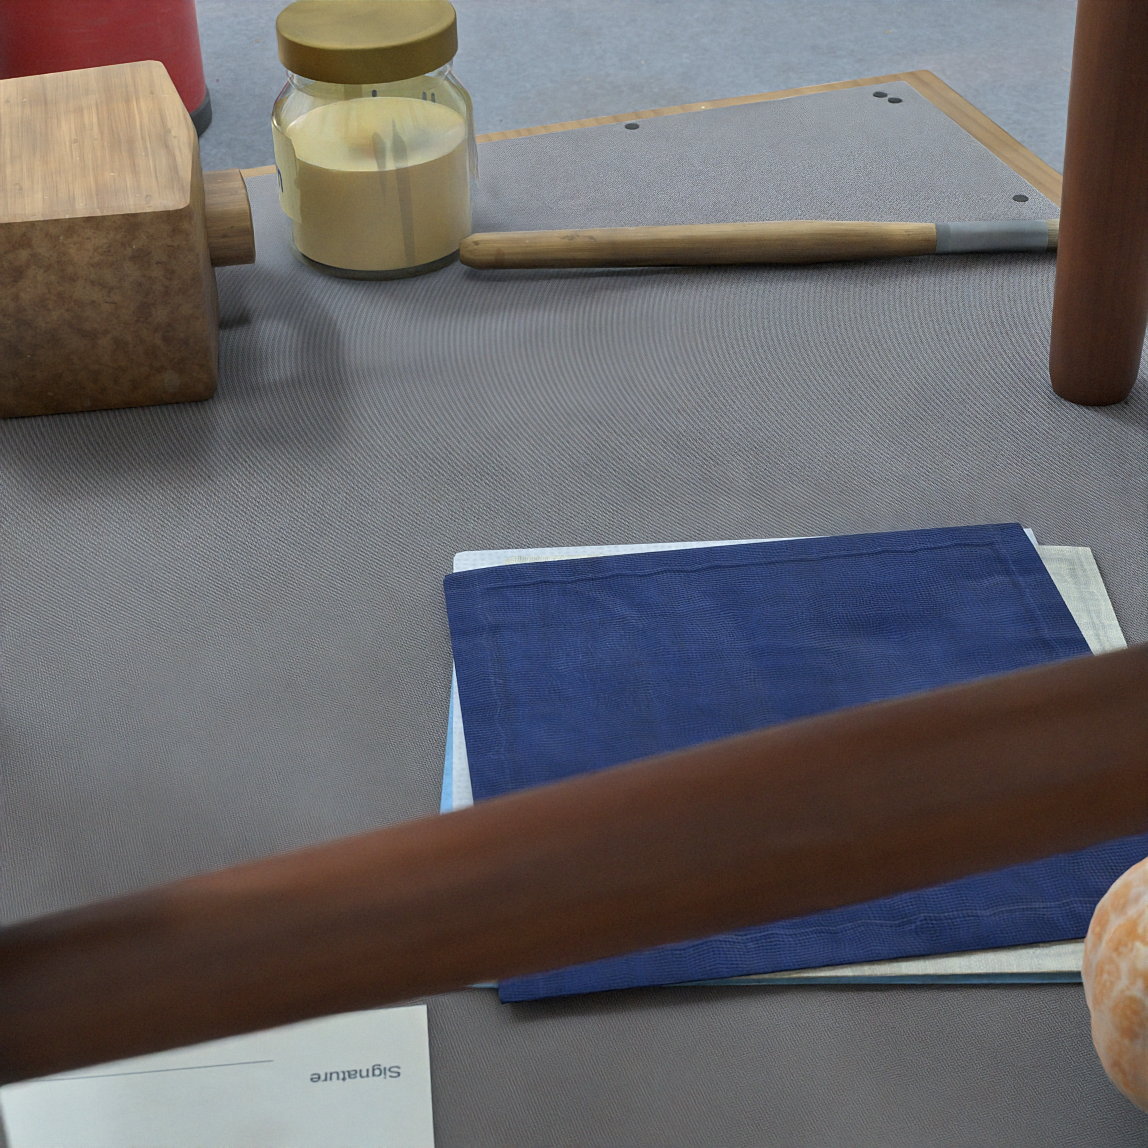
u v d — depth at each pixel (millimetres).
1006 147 867
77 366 682
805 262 766
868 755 212
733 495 644
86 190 668
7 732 557
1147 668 223
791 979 477
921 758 213
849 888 213
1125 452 660
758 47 2205
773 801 209
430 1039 466
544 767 534
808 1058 459
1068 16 2260
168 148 694
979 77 2125
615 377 705
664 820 207
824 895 213
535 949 205
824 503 640
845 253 763
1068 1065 456
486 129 2044
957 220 798
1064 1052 459
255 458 668
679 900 207
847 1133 442
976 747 214
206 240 706
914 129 869
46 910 502
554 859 204
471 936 202
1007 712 217
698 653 572
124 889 507
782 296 751
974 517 632
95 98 730
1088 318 665
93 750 550
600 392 698
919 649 571
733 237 759
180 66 1992
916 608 587
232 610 601
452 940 202
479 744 542
